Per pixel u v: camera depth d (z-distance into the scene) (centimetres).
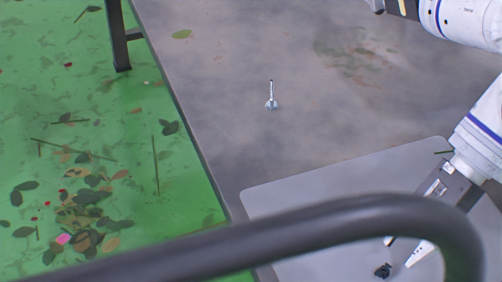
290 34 173.1
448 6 137.5
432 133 153.2
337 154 149.3
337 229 53.3
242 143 150.9
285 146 150.5
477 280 61.7
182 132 242.5
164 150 237.4
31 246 213.6
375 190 143.1
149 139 240.4
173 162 234.2
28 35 272.6
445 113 157.0
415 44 171.2
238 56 168.0
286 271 131.1
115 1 244.7
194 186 228.1
